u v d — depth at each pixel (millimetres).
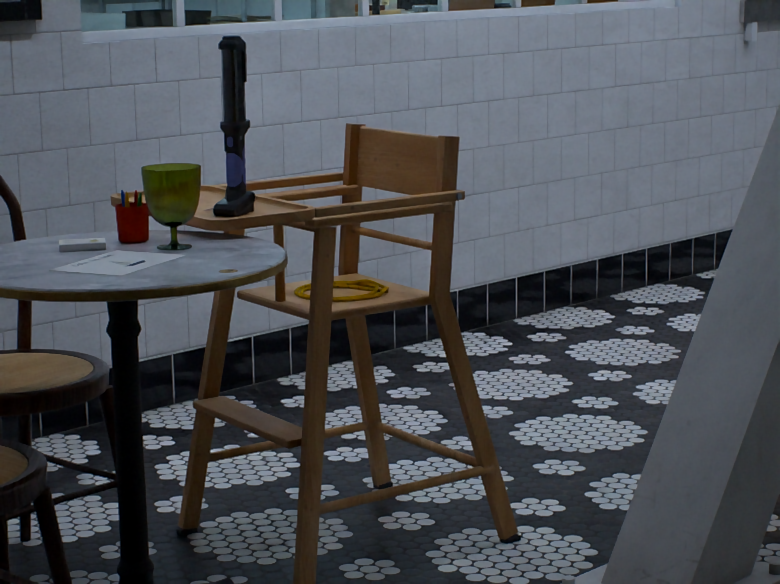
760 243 3607
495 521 3773
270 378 5232
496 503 3753
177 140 4868
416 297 3649
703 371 3556
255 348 5172
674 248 6659
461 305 5814
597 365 5353
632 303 6262
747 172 6967
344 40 5279
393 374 5282
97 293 2810
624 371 5273
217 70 4938
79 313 4704
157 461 4424
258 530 3888
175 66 4829
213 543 3808
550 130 6041
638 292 6456
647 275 6555
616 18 6226
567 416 4782
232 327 5105
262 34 5041
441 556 3704
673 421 3549
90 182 4673
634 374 5234
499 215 5905
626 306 6212
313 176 3876
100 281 2878
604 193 6309
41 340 4626
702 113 6688
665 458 3522
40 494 2821
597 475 4249
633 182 6427
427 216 5647
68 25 4558
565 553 3710
